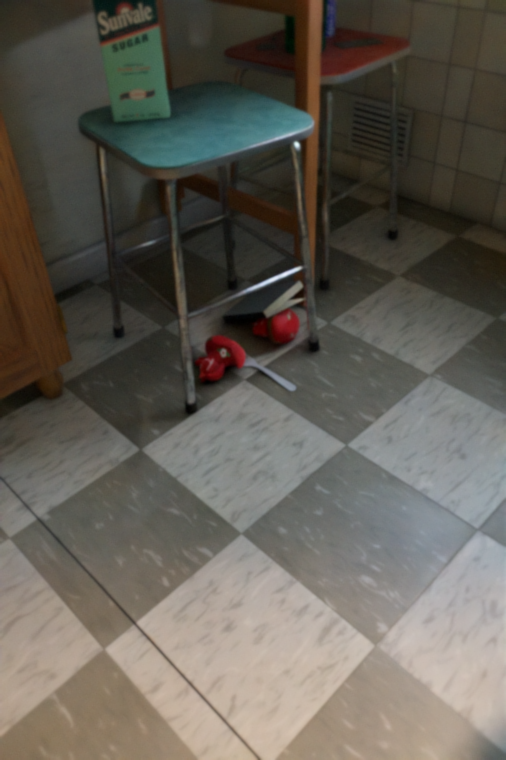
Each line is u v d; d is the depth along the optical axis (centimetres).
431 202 173.3
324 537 95.7
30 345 107.0
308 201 124.5
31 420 117.0
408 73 159.7
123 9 92.1
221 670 81.3
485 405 115.6
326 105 122.8
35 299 103.3
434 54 152.5
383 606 87.0
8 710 78.6
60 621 87.1
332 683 79.6
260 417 115.4
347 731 75.4
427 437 110.2
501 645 82.4
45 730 76.7
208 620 86.4
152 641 84.7
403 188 177.6
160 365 127.5
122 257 157.3
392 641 83.3
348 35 137.1
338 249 158.9
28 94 124.5
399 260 153.9
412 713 76.6
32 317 104.5
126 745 75.1
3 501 103.1
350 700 78.0
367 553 93.4
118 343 133.4
